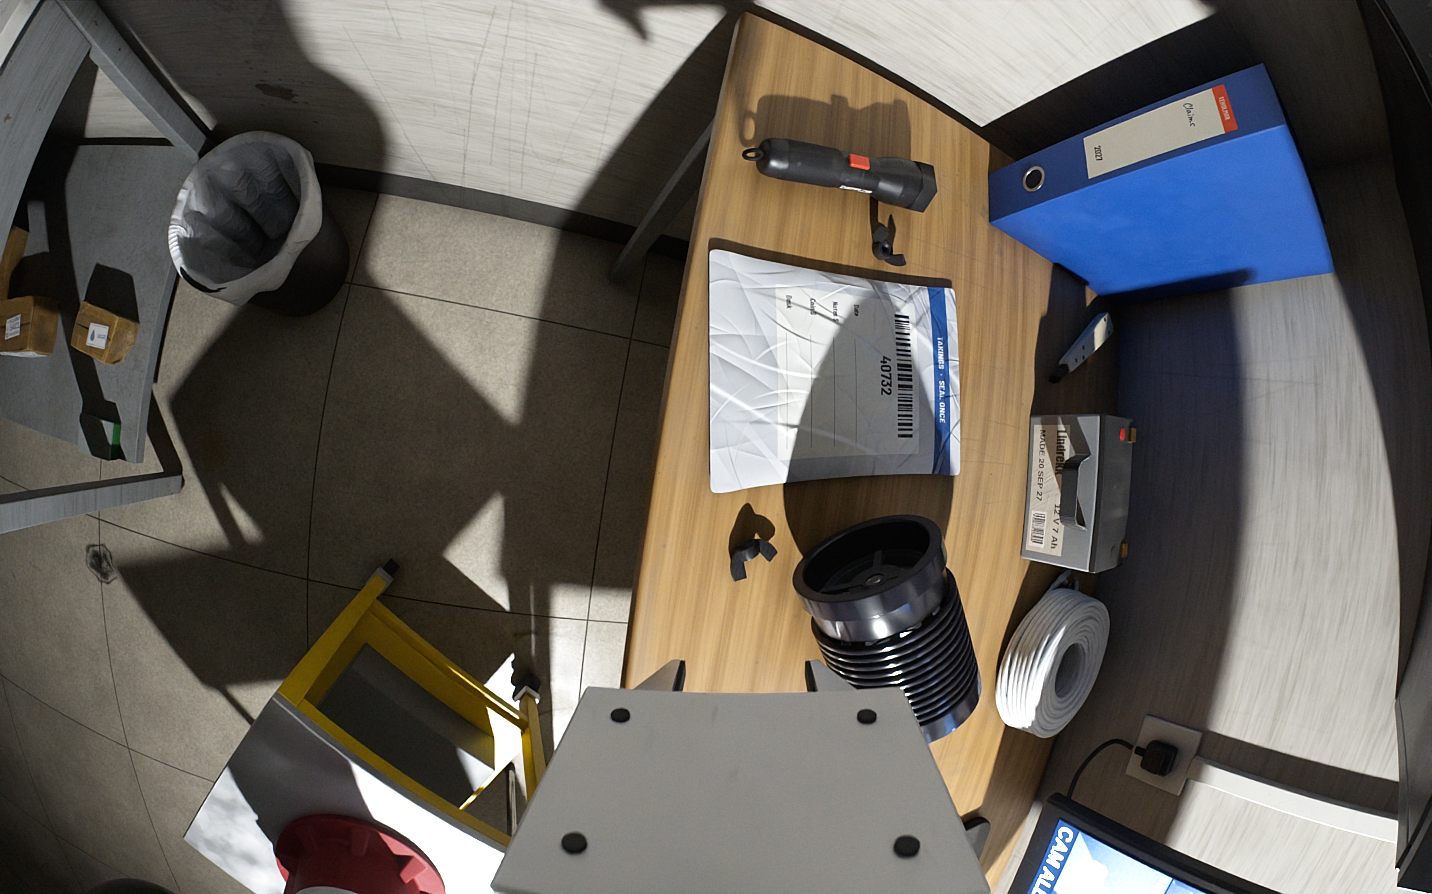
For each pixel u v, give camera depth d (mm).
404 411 910
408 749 616
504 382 987
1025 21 337
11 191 158
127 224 505
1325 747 225
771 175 366
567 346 1036
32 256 379
